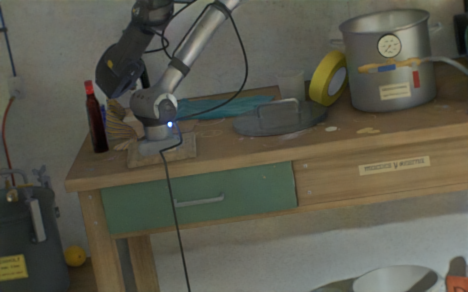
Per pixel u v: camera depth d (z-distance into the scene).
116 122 3.350
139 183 3.174
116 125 3.355
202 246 3.856
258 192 3.170
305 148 3.125
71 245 3.869
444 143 3.139
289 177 3.157
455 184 3.168
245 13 3.656
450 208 3.797
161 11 3.157
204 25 3.264
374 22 3.414
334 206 3.193
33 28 3.689
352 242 3.836
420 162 3.154
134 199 3.186
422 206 3.798
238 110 3.495
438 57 3.673
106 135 3.339
